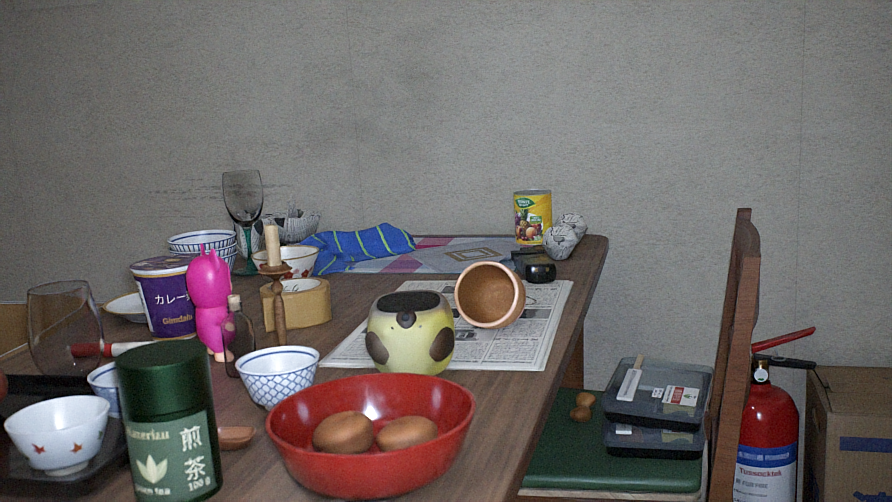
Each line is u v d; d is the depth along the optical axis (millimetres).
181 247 1473
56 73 2068
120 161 2078
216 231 1576
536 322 1204
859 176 1656
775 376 1785
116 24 1997
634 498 1320
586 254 1607
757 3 1633
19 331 1644
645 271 1806
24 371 1134
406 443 758
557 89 1767
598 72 1738
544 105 1782
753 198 1716
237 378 1059
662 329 1824
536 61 1766
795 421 1656
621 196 1783
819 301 1728
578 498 1335
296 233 1836
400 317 974
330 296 1418
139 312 1357
